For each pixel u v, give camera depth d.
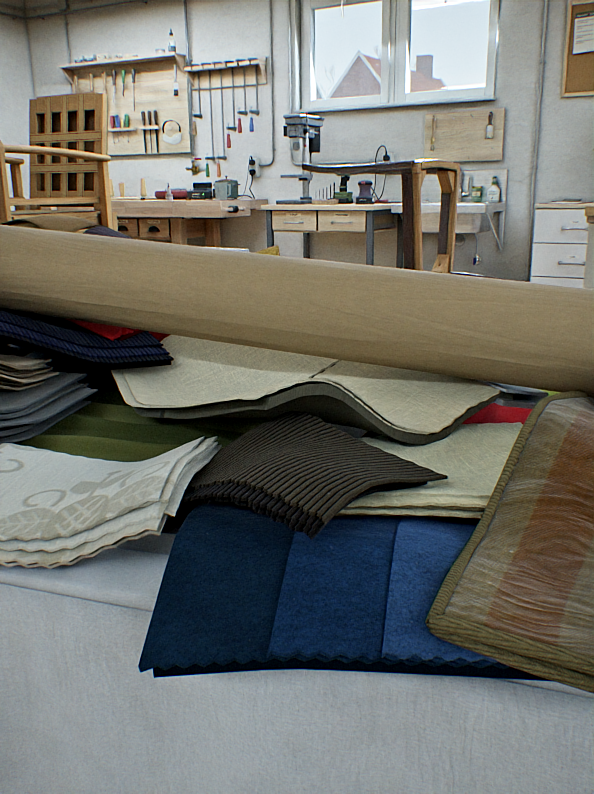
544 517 0.461
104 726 0.510
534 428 0.515
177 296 0.720
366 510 0.477
